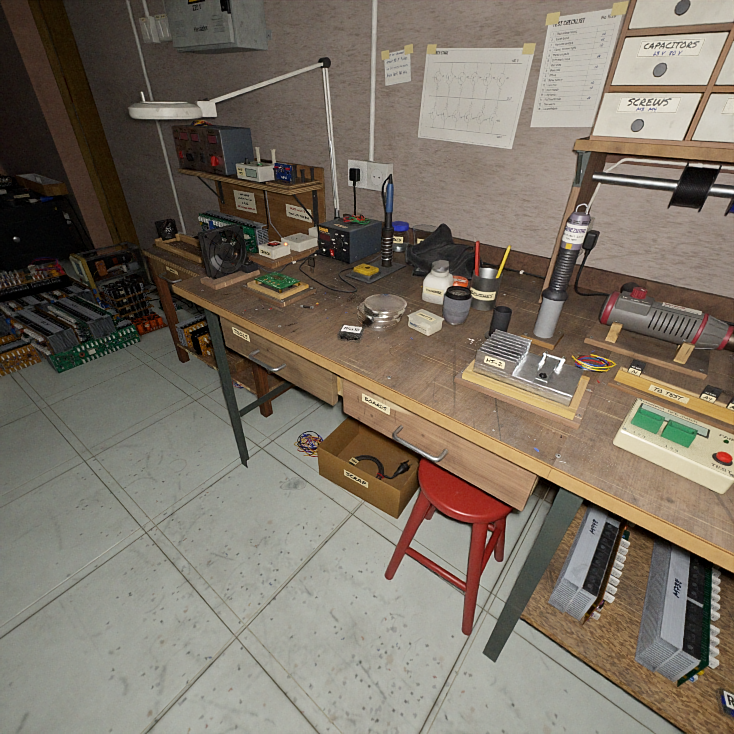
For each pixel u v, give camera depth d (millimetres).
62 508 1404
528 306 1013
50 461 1581
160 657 1038
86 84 3088
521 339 738
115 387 1982
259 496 1456
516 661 1040
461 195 1243
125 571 1223
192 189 2165
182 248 1798
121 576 1210
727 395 717
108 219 3542
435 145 1225
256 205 1849
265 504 1428
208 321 1201
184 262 1686
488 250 1240
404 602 1157
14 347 2070
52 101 2968
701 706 745
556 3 907
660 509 517
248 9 1347
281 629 1095
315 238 1322
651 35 660
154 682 994
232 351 2019
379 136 1329
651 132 683
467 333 894
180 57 1763
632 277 1032
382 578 1214
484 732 923
